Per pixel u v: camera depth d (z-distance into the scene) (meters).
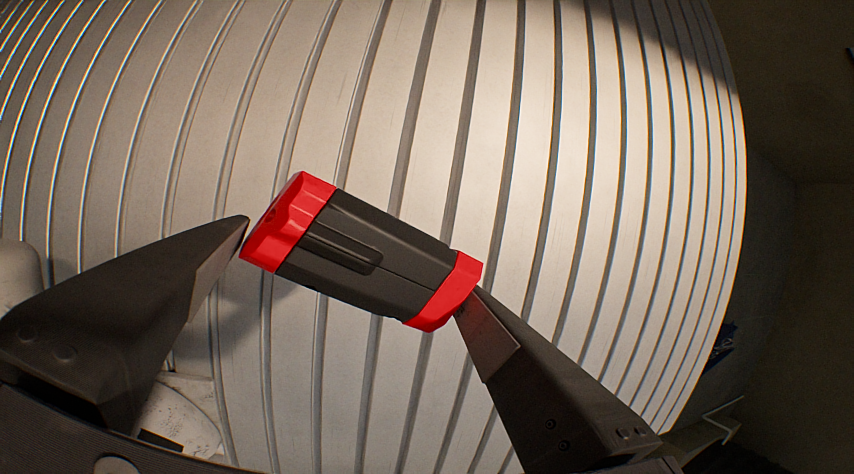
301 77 0.273
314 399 0.327
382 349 0.324
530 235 0.345
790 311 1.953
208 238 0.099
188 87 0.247
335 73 0.279
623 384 0.419
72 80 0.204
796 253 1.981
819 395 1.342
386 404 0.334
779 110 1.031
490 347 0.122
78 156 0.226
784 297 2.049
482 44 0.306
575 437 0.072
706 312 0.450
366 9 0.273
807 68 0.592
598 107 0.348
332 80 0.280
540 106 0.330
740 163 0.438
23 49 0.160
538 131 0.333
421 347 0.347
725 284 0.456
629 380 0.421
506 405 0.101
